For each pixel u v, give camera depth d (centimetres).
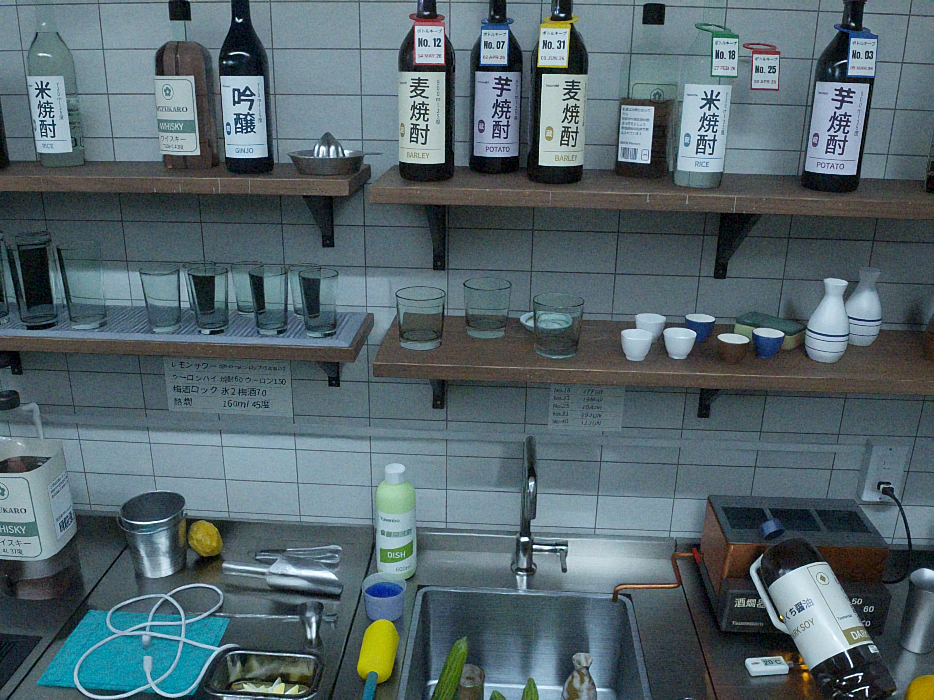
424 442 160.6
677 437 157.1
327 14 135.1
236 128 125.8
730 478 159.4
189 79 126.7
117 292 153.8
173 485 167.3
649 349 129.1
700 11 131.6
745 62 133.8
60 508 146.4
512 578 156.9
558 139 119.4
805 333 131.4
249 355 134.4
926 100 134.0
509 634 155.9
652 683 130.3
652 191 117.6
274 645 137.6
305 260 149.6
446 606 154.5
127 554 161.8
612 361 129.0
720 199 115.7
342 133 141.6
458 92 138.2
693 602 150.3
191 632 139.6
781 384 124.5
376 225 146.7
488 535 163.9
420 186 118.4
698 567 160.8
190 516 168.4
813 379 123.9
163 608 146.2
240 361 156.9
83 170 132.5
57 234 150.6
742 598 137.7
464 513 165.4
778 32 131.9
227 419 161.4
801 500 152.5
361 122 140.8
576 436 157.0
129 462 166.1
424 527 166.2
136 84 140.6
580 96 118.4
